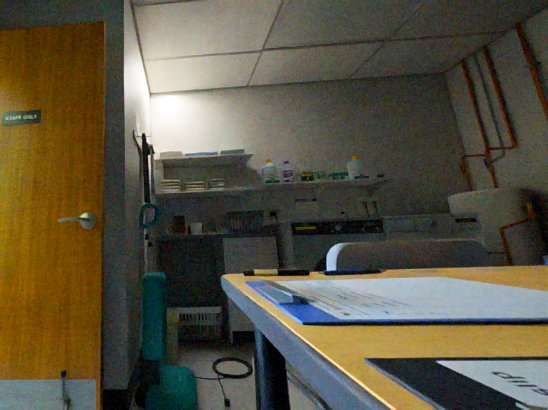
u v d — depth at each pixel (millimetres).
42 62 1396
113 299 1345
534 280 370
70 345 1120
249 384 1440
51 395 1087
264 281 347
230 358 1741
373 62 2723
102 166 1263
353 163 2643
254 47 2451
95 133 1298
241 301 359
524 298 260
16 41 1432
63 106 1338
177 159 2675
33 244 1213
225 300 2186
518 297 265
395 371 131
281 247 2112
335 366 146
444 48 2554
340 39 2407
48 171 1276
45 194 1255
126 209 1463
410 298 279
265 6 2024
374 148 2845
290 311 246
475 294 285
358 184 2713
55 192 1254
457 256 671
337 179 2623
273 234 2103
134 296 1585
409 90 2941
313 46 2473
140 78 2355
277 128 2962
